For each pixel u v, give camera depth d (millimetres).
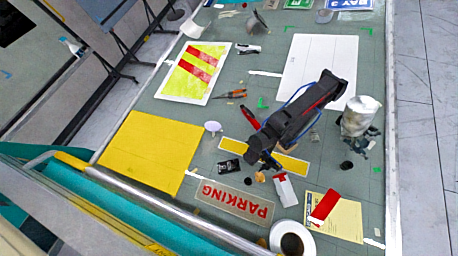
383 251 601
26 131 2050
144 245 430
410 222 1279
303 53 1083
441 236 1212
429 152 1461
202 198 797
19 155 797
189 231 588
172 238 579
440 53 1868
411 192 1360
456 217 1241
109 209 672
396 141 746
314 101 519
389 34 1021
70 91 2357
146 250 410
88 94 2569
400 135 1569
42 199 530
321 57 1038
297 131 673
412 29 2092
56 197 523
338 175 739
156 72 1304
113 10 2252
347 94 890
